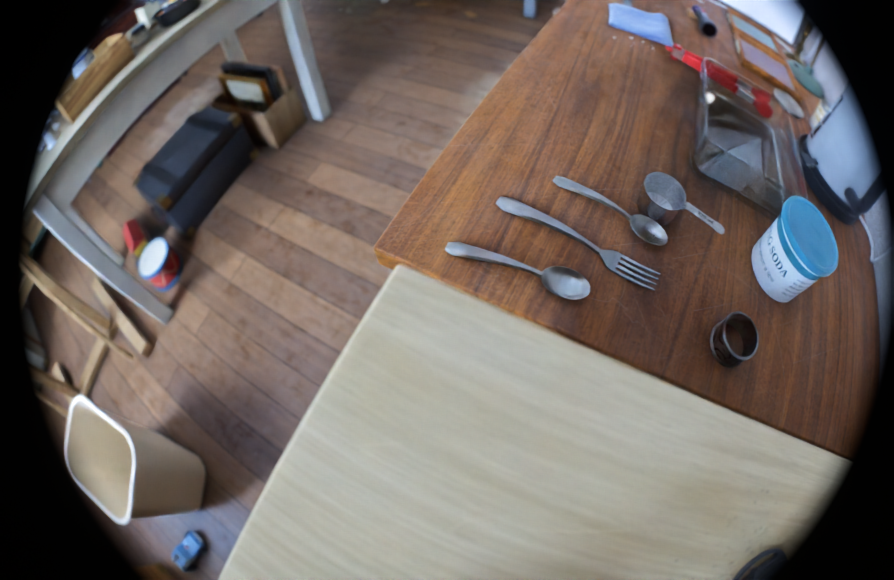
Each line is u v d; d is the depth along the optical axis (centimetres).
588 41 55.0
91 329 86.1
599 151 42.7
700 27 60.5
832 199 38.5
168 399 102.2
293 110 146.1
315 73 136.1
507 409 18.9
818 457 15.4
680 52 52.1
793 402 28.2
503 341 20.5
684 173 41.4
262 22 218.2
